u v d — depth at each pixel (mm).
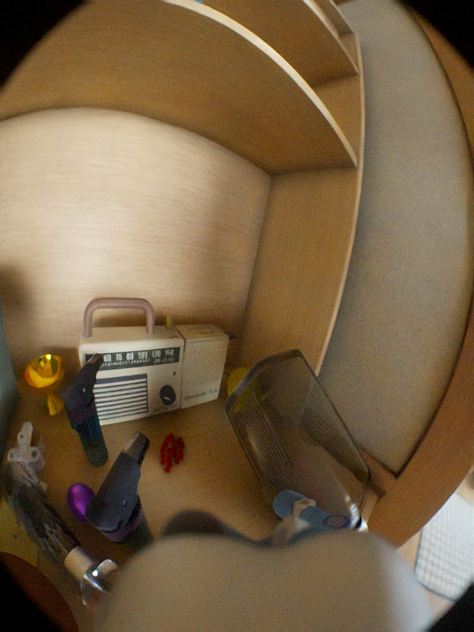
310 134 212
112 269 282
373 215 269
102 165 200
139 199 270
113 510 68
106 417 223
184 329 328
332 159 253
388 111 175
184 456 245
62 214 183
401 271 236
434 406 175
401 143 181
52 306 216
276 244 414
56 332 232
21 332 171
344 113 228
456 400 135
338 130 183
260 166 378
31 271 167
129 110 176
